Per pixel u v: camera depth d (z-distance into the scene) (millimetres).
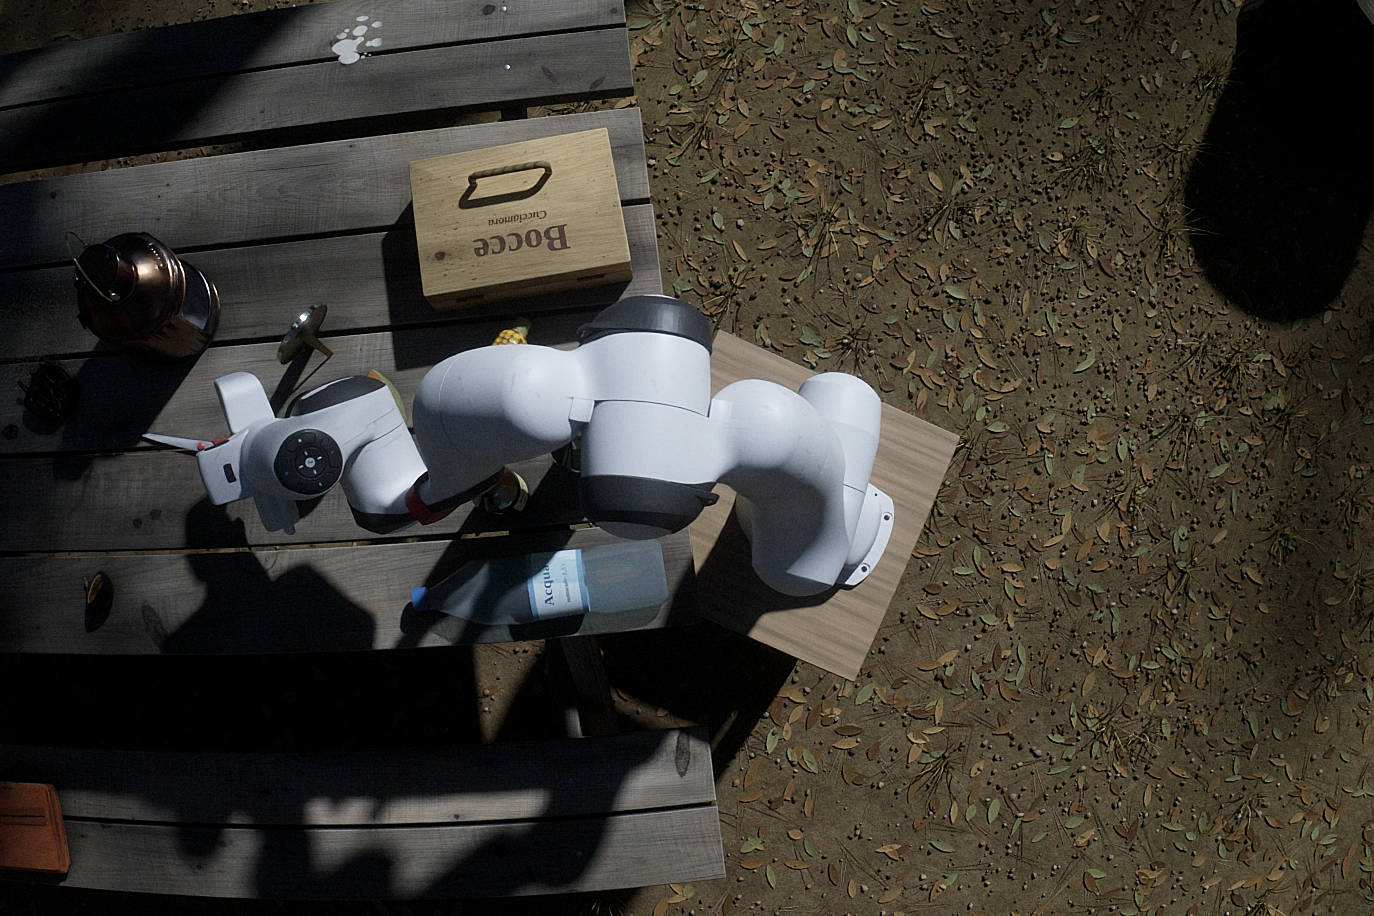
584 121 1575
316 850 1506
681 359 947
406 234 1521
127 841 1496
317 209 1533
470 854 1510
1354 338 2209
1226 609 2026
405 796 1539
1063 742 1950
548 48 1948
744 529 1506
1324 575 2041
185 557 1372
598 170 1455
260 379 1453
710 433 950
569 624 1351
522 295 1473
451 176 1453
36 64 1951
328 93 1922
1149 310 2238
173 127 1904
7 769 1525
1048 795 1912
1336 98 2188
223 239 1519
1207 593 2037
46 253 1512
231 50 1953
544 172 1454
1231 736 1937
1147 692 1978
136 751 1549
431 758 1560
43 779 1523
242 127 1902
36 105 1923
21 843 1437
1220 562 2060
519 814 1533
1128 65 2427
